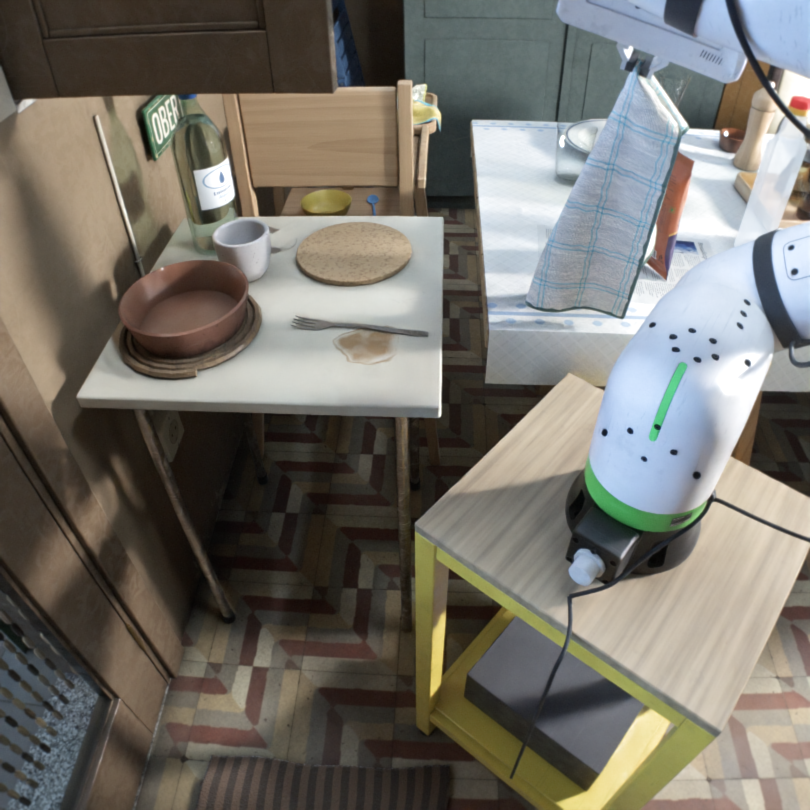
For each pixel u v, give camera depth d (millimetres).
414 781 1130
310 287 1032
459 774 1146
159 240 1208
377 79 2830
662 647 615
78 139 900
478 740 1055
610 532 637
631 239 793
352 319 968
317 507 1610
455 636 1354
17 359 765
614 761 1020
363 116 1188
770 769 1122
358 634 1361
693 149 1358
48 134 825
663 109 684
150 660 1198
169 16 668
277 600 1422
